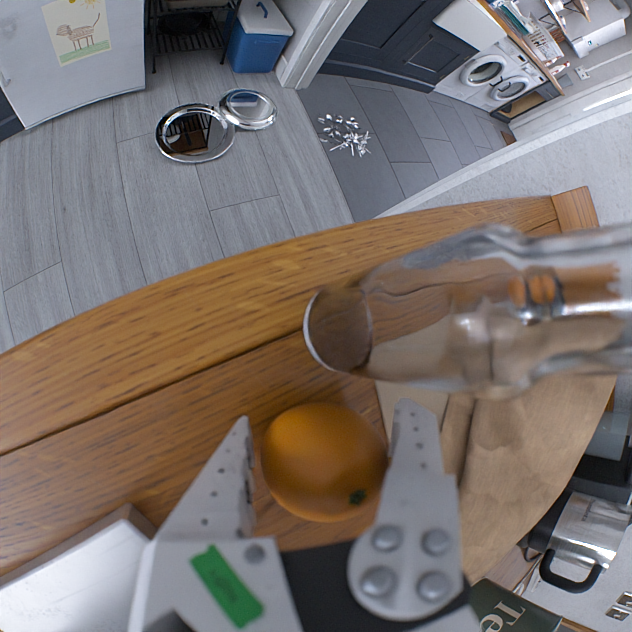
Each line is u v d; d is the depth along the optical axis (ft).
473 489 0.491
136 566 0.239
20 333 2.107
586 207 0.858
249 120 3.296
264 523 0.374
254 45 2.788
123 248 2.735
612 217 0.776
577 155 0.809
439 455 0.244
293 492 0.258
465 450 0.563
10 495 0.198
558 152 0.895
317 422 0.295
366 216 4.158
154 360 0.330
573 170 0.868
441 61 4.074
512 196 1.260
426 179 4.866
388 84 4.756
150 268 2.876
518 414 0.511
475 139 6.084
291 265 0.417
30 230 2.160
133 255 2.789
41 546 0.204
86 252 2.531
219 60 3.205
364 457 0.271
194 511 0.188
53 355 0.267
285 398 0.403
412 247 0.523
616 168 0.650
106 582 0.211
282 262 0.411
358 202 4.113
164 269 2.947
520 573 0.933
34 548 0.195
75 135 2.343
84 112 2.356
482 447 0.510
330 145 3.971
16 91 1.205
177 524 0.171
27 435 0.234
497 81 4.904
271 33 2.623
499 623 0.367
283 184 3.609
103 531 0.232
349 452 0.268
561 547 0.543
